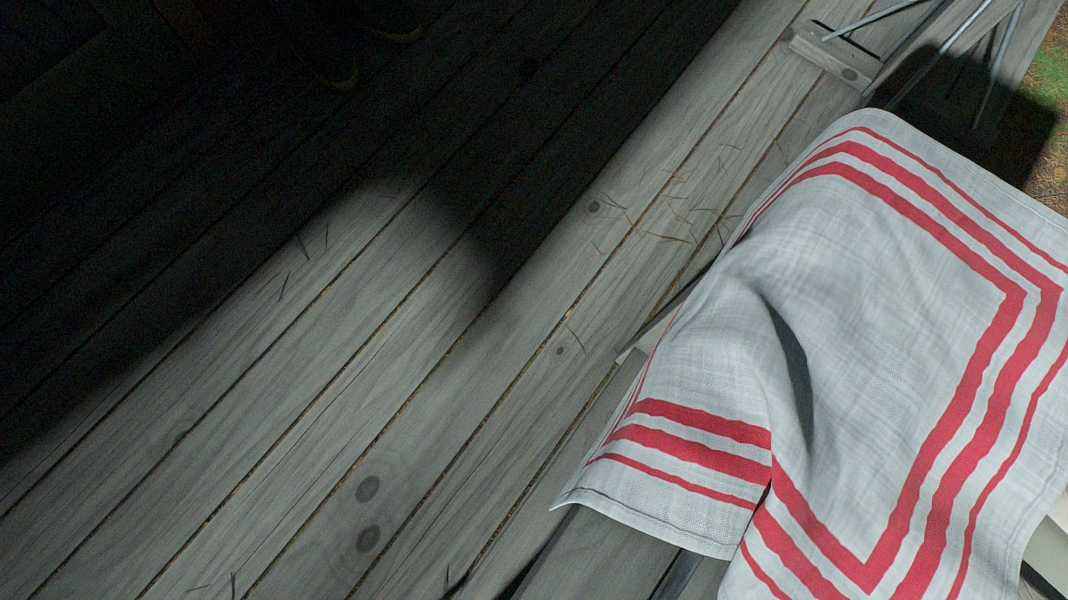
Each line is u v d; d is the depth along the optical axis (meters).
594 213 1.054
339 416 0.906
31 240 0.970
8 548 0.818
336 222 1.017
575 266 1.017
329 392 0.918
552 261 1.017
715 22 1.225
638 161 1.097
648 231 1.049
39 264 0.957
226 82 1.096
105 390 0.897
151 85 1.035
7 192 0.939
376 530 0.855
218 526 0.843
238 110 1.079
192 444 0.879
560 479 0.744
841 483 0.255
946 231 0.301
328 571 0.833
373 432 0.901
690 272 1.028
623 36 1.197
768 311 0.277
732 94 1.164
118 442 0.873
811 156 0.346
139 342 0.924
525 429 0.918
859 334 0.281
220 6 1.087
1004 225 0.308
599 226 1.046
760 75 1.185
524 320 0.978
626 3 1.228
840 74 1.184
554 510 0.731
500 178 1.067
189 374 0.914
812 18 1.246
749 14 1.238
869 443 0.264
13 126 0.884
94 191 1.007
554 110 1.125
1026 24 1.281
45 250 0.966
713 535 0.246
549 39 1.182
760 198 0.442
